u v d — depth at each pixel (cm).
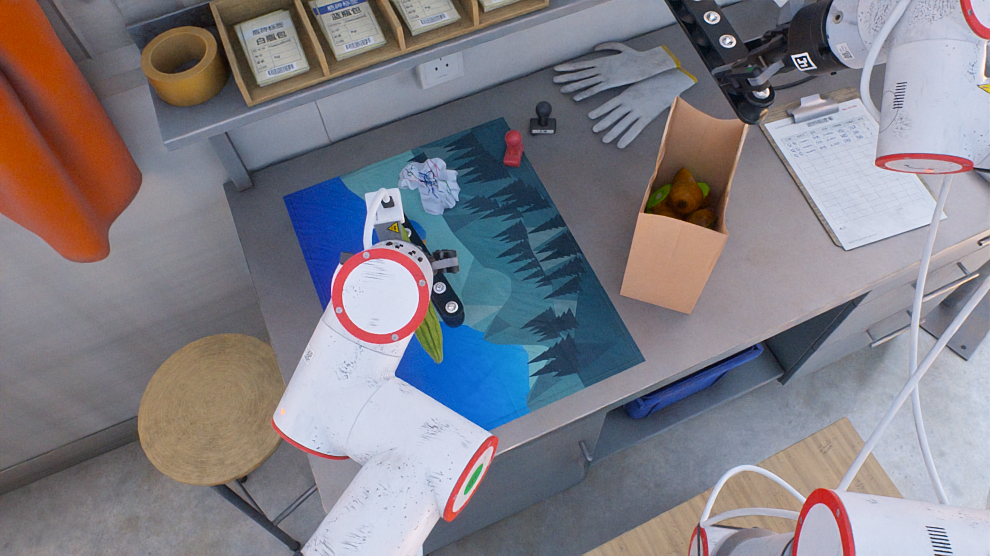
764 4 152.2
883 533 46.4
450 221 127.3
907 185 128.3
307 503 192.2
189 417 137.1
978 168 65.2
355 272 57.8
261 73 96.4
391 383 60.4
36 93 91.2
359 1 102.8
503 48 136.9
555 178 131.4
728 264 121.8
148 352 169.9
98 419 185.2
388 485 55.1
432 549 171.2
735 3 154.9
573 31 141.1
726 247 123.4
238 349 143.7
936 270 153.2
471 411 110.4
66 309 144.9
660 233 100.9
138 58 105.7
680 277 108.6
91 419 183.7
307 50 100.4
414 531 54.9
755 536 82.3
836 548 47.8
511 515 189.5
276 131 129.9
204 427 136.0
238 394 139.1
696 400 183.7
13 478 189.9
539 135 136.3
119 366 169.6
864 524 46.9
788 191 128.7
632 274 112.4
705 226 113.2
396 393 59.4
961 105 58.8
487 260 123.3
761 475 110.0
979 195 127.4
